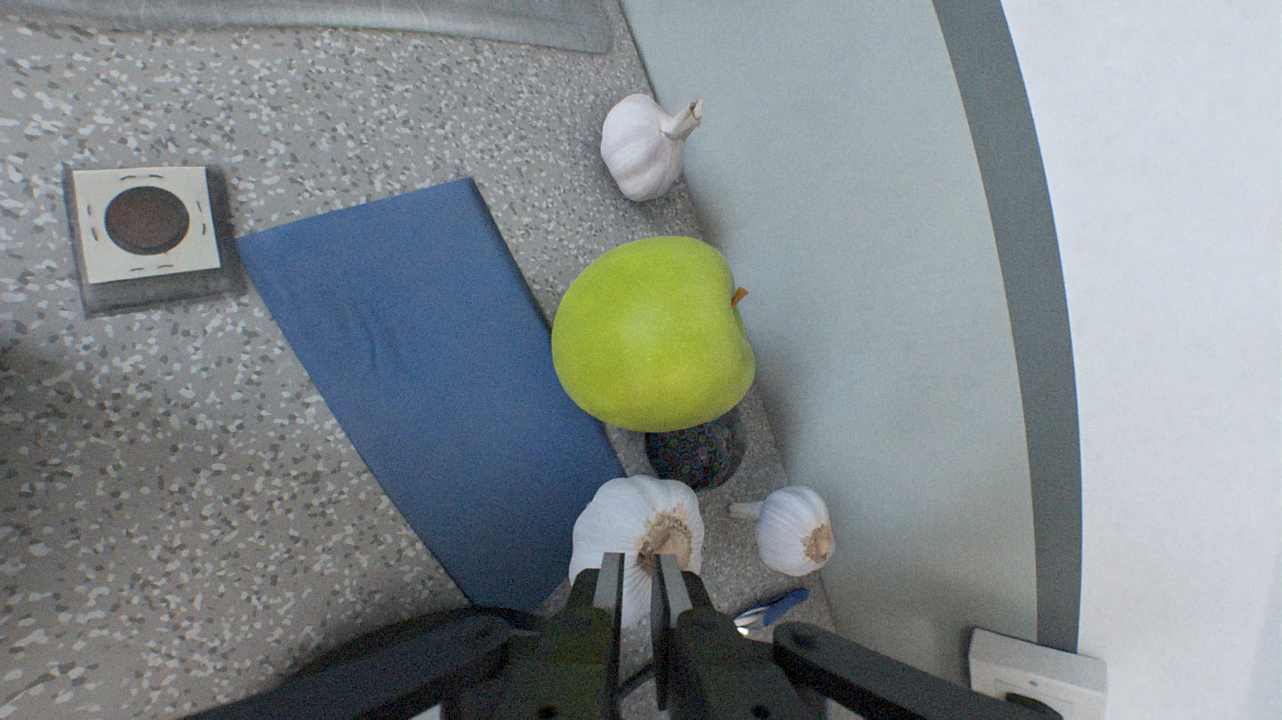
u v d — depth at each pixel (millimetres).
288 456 118
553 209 199
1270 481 119
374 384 137
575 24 218
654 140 196
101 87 88
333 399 129
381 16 146
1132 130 121
